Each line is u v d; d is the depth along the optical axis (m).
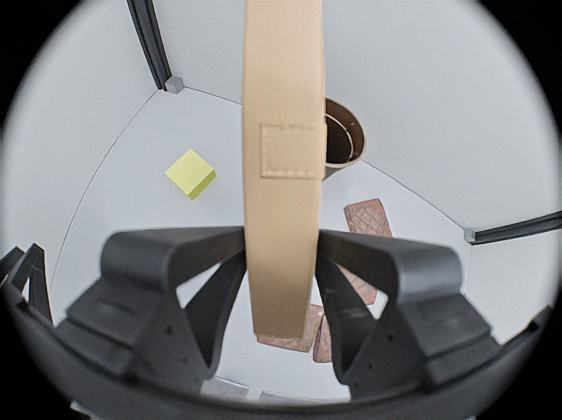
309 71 0.054
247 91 0.059
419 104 0.276
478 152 0.277
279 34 0.050
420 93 0.255
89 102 0.255
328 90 0.346
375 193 0.486
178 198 0.393
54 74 0.142
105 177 0.366
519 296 0.270
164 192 0.389
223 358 0.330
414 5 0.131
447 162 0.354
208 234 0.051
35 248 0.060
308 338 0.346
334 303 0.065
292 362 0.351
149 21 0.244
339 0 0.172
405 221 0.486
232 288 0.070
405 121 0.327
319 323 0.357
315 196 0.067
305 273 0.077
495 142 0.230
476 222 0.467
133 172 0.384
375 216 0.438
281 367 0.344
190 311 0.059
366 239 0.053
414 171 0.441
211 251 0.050
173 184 0.397
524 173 0.221
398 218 0.483
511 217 0.343
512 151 0.212
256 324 0.090
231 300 0.069
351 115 0.338
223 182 0.419
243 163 0.067
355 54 0.250
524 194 0.256
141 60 0.325
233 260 0.083
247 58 0.055
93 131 0.304
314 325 0.354
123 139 0.396
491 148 0.246
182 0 0.210
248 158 0.066
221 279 0.073
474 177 0.336
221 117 0.458
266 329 0.090
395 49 0.209
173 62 0.380
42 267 0.061
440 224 0.515
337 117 0.364
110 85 0.285
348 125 0.357
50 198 0.241
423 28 0.154
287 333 0.089
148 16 0.232
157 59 0.340
